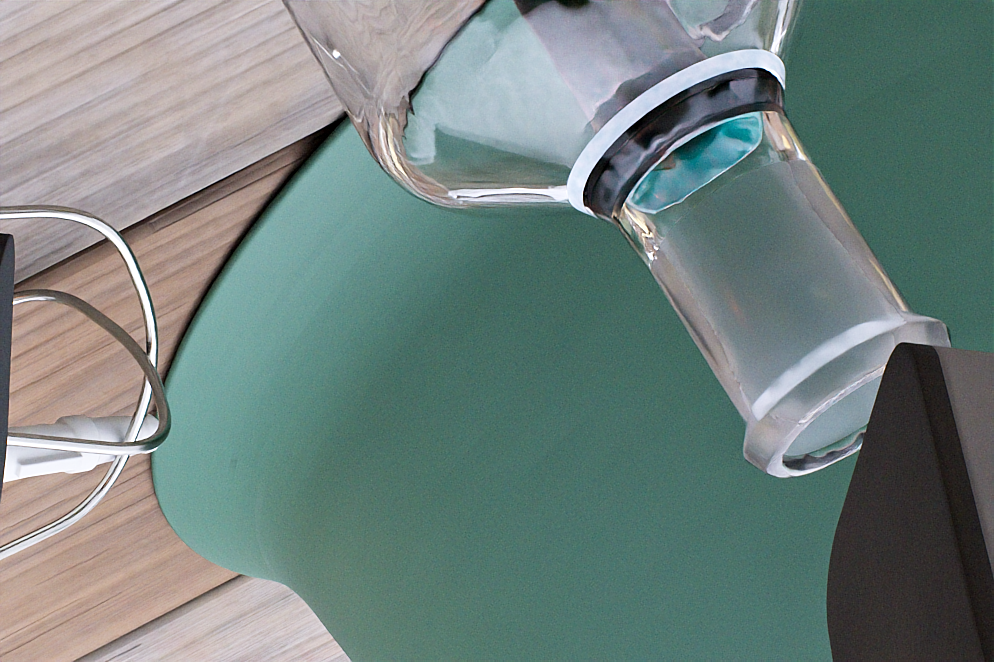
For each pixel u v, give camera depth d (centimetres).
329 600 43.9
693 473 36.3
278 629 56.1
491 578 39.0
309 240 38.9
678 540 36.6
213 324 40.6
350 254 38.8
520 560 38.5
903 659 13.9
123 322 39.9
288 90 36.3
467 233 37.8
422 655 41.4
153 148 35.8
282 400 41.2
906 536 14.1
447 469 39.0
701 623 36.6
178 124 35.6
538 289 37.3
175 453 43.9
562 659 38.5
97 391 41.6
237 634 55.1
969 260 35.1
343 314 39.5
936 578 13.4
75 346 39.8
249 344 40.7
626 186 20.8
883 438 14.9
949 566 13.2
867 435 15.3
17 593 47.2
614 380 36.8
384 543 40.8
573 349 37.1
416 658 41.7
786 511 35.7
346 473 40.9
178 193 37.3
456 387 38.5
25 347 39.0
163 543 48.6
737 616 36.2
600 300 36.8
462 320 38.2
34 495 43.8
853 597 15.2
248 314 40.2
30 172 34.8
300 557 44.0
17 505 43.8
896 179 35.4
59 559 46.8
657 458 36.6
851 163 35.6
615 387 36.8
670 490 36.5
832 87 35.8
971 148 35.3
